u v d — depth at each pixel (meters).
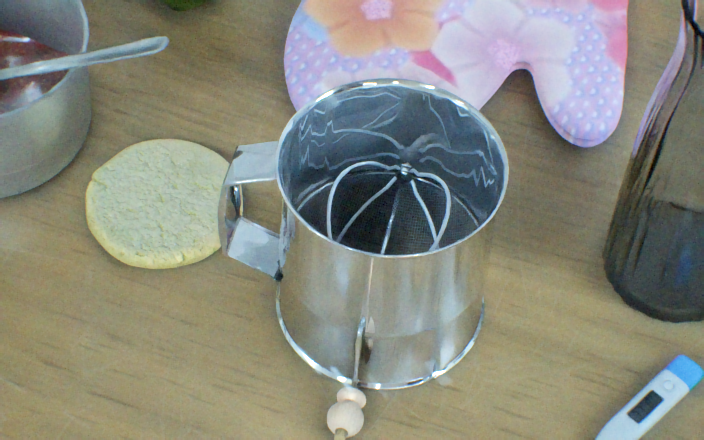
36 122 0.933
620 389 0.908
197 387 0.899
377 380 0.898
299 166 0.893
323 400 0.897
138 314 0.926
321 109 0.877
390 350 0.877
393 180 0.927
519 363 0.916
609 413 0.898
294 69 1.016
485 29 1.037
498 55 1.027
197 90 1.029
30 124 0.931
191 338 0.918
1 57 1.026
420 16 1.039
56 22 1.006
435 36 1.029
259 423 0.887
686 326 0.935
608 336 0.929
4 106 0.994
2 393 0.891
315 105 0.872
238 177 0.866
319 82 1.009
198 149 0.988
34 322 0.920
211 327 0.923
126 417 0.886
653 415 0.887
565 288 0.948
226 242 0.903
